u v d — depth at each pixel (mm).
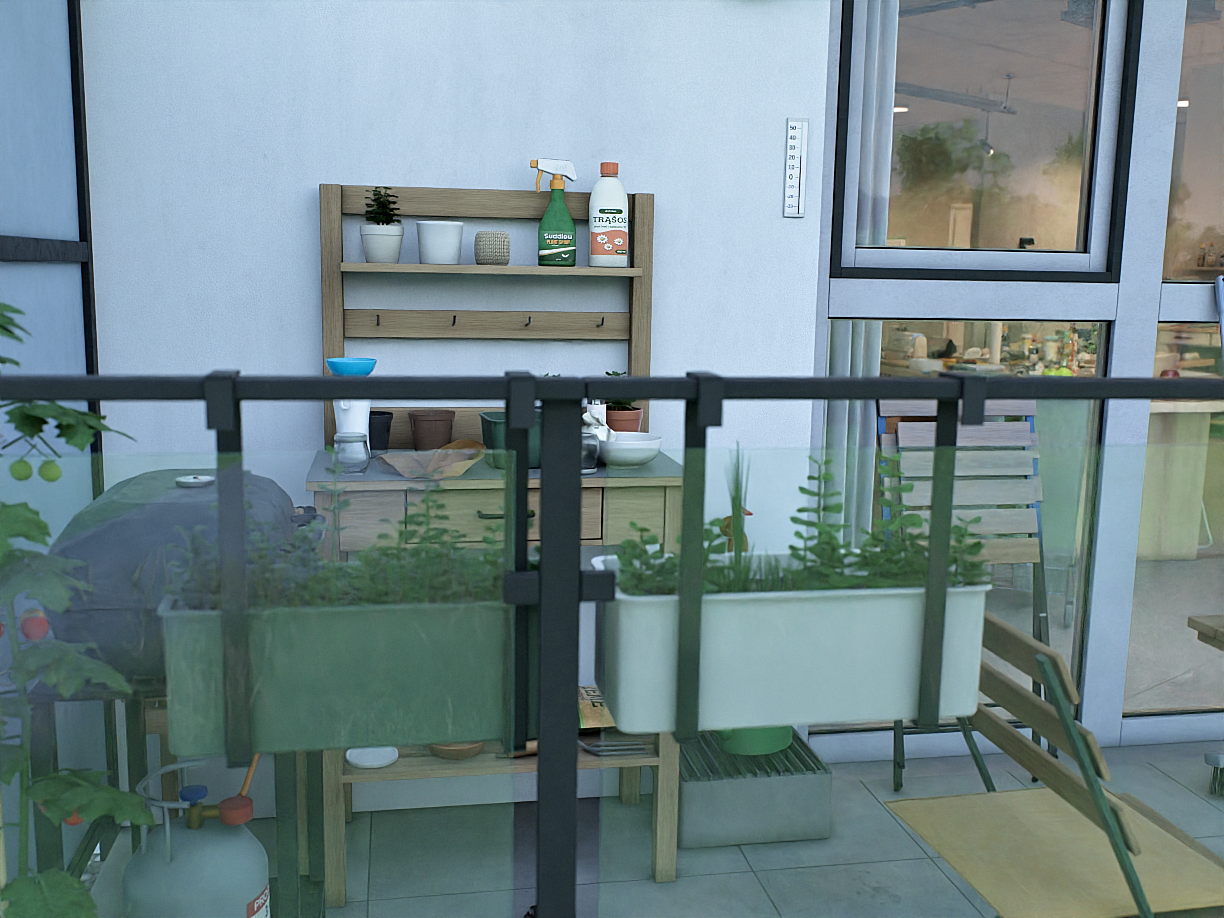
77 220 2379
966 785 2928
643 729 1233
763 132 2648
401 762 2344
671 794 2407
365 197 2419
